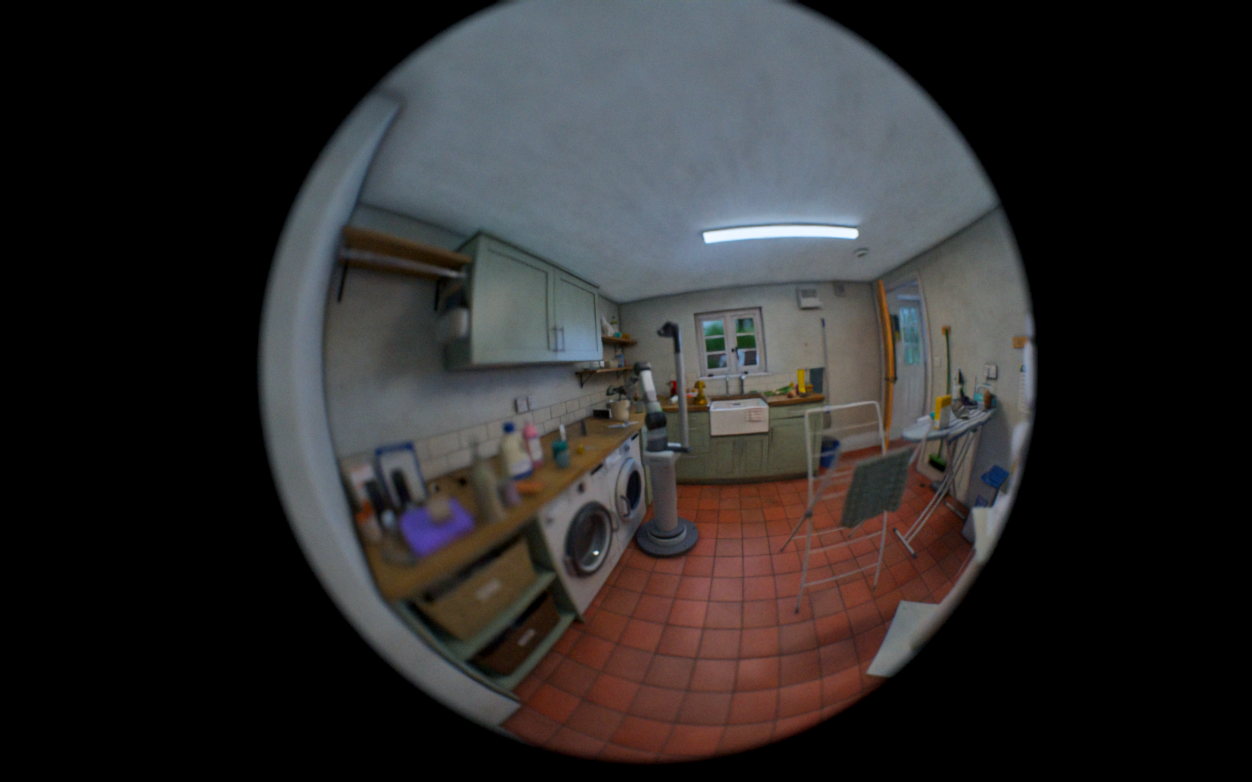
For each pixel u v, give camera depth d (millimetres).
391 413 570
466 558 364
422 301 745
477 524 495
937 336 936
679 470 2337
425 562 254
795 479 1980
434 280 793
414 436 671
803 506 1507
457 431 915
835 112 263
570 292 1550
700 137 581
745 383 2625
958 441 580
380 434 495
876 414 2042
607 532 1158
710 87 336
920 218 537
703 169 773
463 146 381
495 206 799
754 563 1068
